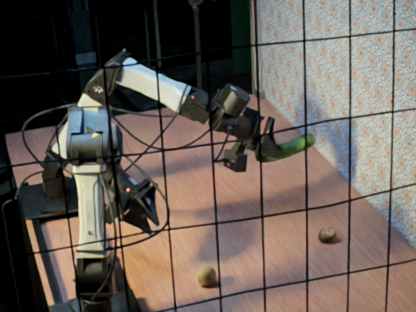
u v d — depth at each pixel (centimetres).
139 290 214.6
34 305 342.3
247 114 240.4
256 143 237.8
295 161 272.4
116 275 217.0
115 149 217.4
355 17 236.0
